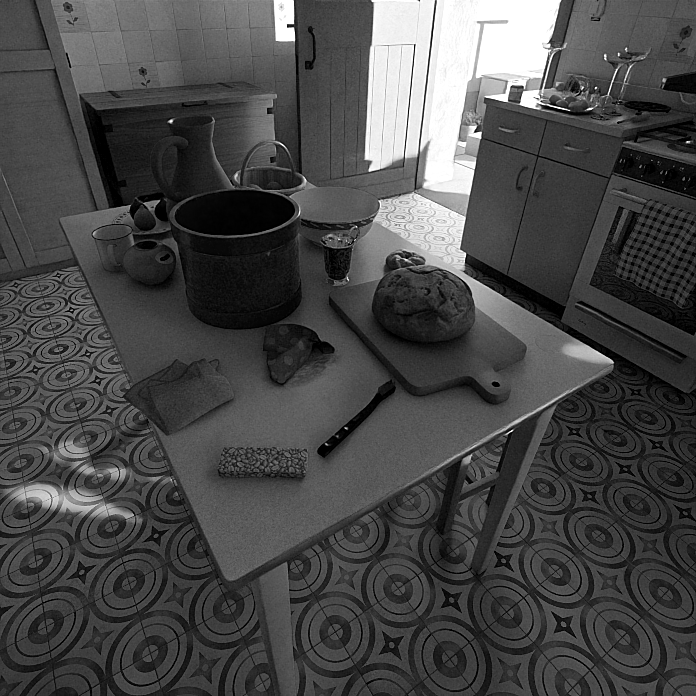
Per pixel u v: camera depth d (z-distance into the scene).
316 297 1.021
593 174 1.945
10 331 2.171
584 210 2.026
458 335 0.852
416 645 1.182
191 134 0.956
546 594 1.288
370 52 2.952
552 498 1.529
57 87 2.198
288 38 3.072
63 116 2.266
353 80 2.991
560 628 1.220
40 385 1.893
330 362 0.849
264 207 1.002
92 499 1.489
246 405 0.759
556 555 1.376
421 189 3.763
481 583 1.309
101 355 2.050
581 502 1.520
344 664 1.146
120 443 1.668
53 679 1.108
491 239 2.499
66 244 2.561
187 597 1.261
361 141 3.248
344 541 1.396
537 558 1.368
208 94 2.635
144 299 0.999
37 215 2.418
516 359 0.852
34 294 2.424
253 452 0.666
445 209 3.453
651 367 1.945
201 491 0.631
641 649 1.186
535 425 0.954
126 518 1.440
